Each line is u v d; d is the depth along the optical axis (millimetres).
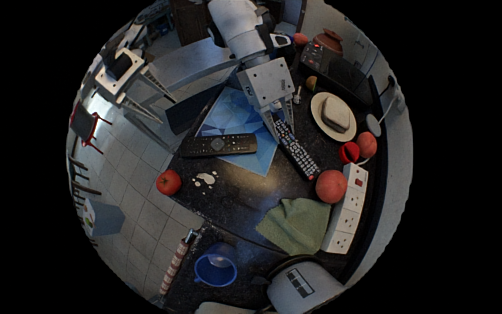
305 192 338
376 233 212
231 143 355
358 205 282
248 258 288
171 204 1134
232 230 312
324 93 418
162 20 2016
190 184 347
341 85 388
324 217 308
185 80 672
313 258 260
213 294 246
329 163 360
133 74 195
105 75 143
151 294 722
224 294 248
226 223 317
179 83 668
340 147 369
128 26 131
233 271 227
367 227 267
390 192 230
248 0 218
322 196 287
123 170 1225
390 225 157
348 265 236
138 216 1081
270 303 192
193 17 944
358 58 603
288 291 166
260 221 316
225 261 280
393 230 118
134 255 929
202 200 334
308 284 156
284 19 2282
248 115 405
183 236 1046
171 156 1273
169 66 698
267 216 318
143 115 237
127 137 1350
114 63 140
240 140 358
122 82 176
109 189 1150
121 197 1131
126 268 828
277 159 366
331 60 434
